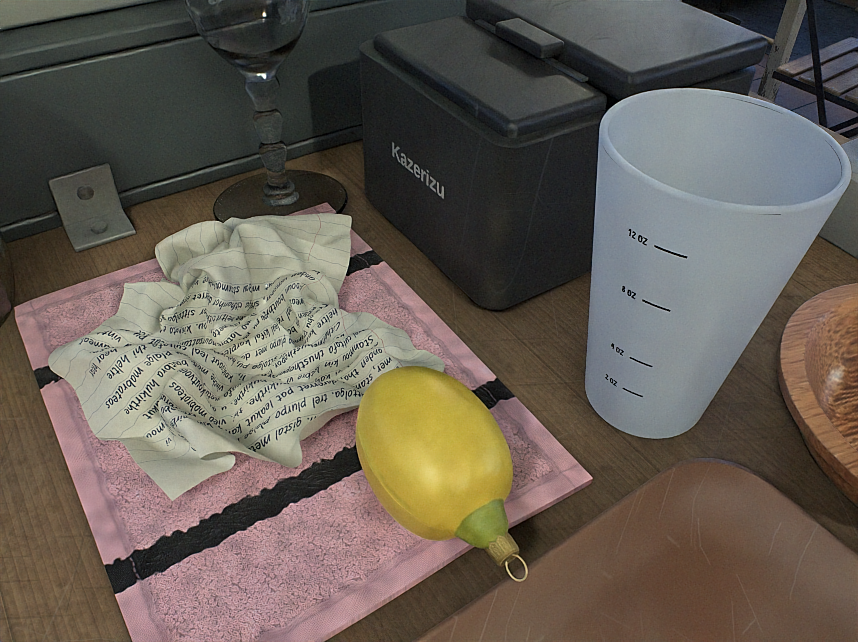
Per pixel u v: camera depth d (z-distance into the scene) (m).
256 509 0.304
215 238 0.389
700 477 0.305
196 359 0.334
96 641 0.265
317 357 0.345
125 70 0.418
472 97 0.348
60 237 0.445
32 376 0.360
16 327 0.386
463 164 0.358
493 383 0.359
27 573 0.284
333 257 0.404
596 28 0.390
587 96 0.352
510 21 0.394
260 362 0.363
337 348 0.351
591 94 0.353
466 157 0.353
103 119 0.427
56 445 0.330
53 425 0.333
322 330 0.358
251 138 0.489
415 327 0.388
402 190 0.422
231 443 0.293
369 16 0.485
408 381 0.283
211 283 0.355
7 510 0.304
